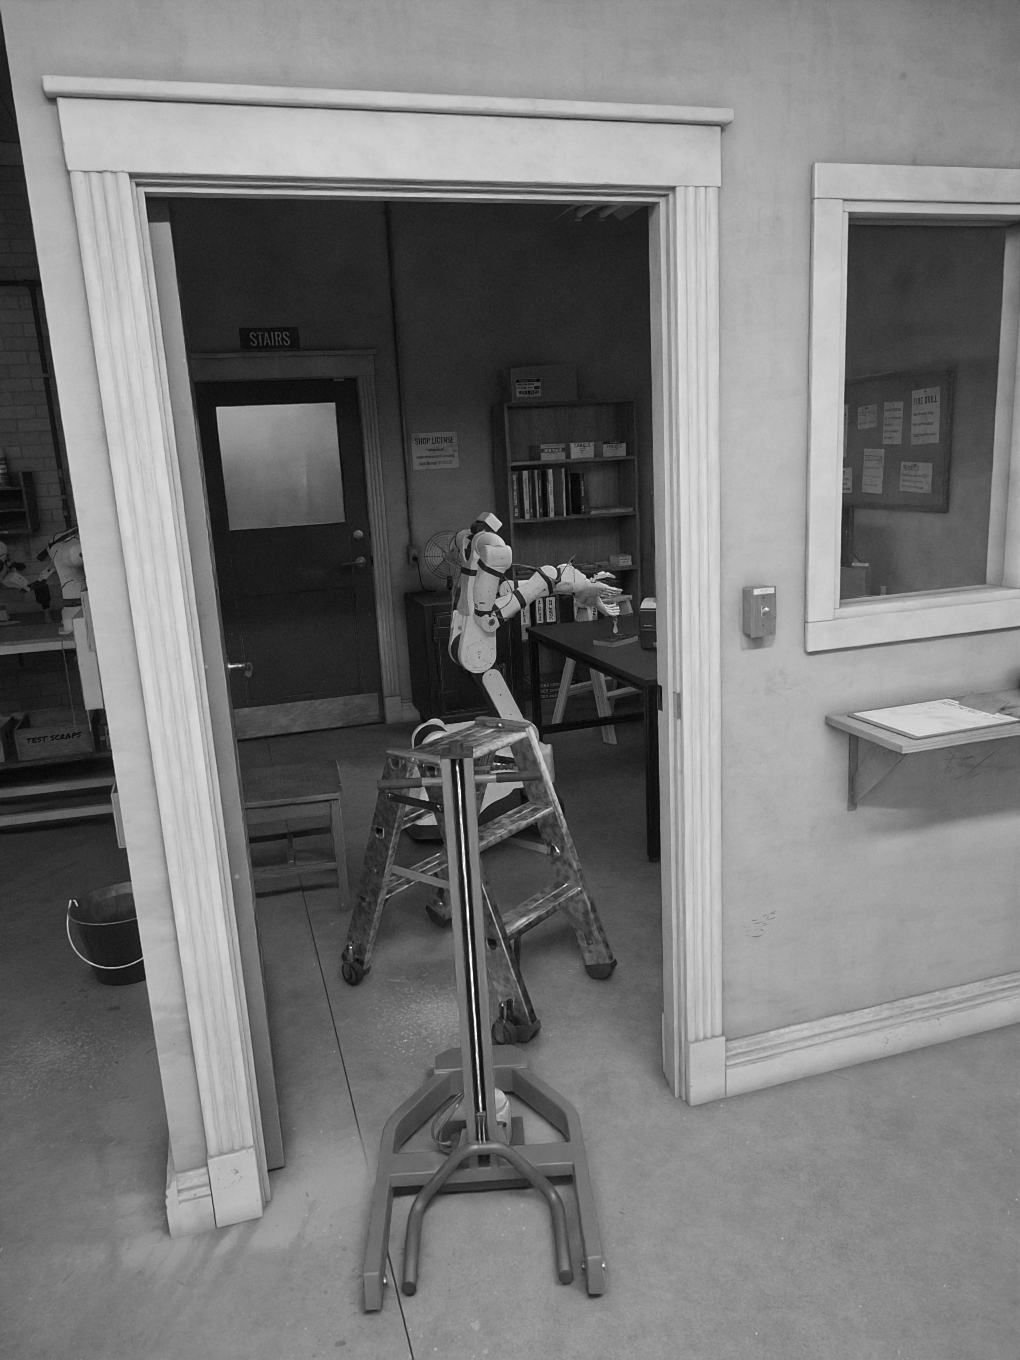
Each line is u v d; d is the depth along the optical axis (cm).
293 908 355.9
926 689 235.6
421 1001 289.9
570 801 449.8
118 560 177.4
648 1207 206.3
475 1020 202.9
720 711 218.6
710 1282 186.9
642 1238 198.2
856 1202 204.5
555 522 604.8
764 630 214.5
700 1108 236.2
